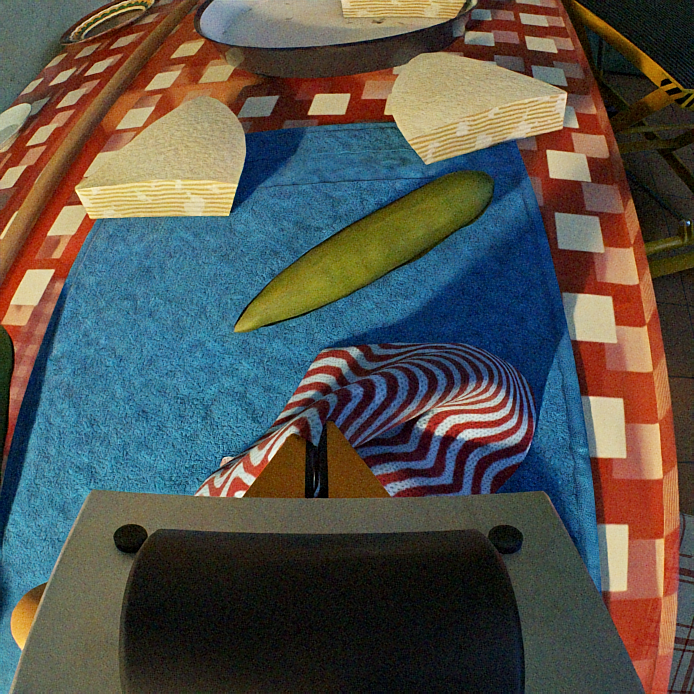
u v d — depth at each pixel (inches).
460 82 15.61
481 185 12.88
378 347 11.74
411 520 3.85
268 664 2.08
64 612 2.77
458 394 8.79
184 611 2.20
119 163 15.27
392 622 2.24
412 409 7.94
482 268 13.37
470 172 13.04
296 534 2.87
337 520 3.83
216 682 2.02
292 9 23.22
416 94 15.74
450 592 2.36
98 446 11.73
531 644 2.79
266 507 3.93
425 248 13.06
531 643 2.79
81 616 2.77
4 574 10.07
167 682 1.99
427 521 3.84
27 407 12.47
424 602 2.31
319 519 3.84
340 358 11.92
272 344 12.75
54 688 2.20
